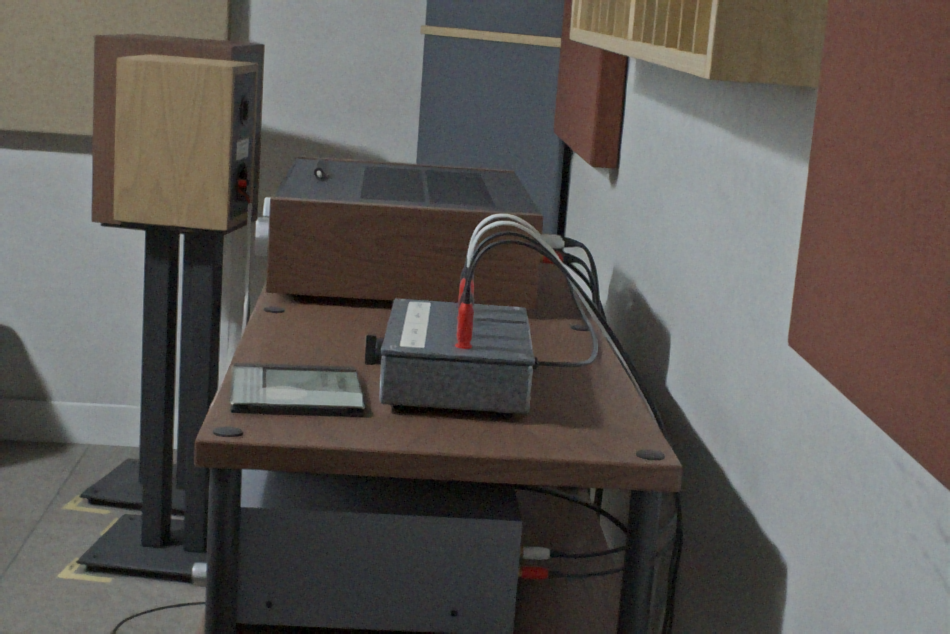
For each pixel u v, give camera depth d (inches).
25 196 125.91
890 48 37.76
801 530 49.26
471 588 52.56
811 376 49.18
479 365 53.06
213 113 96.58
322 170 78.28
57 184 125.82
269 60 124.41
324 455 49.22
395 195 73.86
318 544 51.93
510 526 52.12
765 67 47.91
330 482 54.67
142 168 97.86
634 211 85.66
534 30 115.34
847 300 39.99
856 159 39.95
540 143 116.18
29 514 112.92
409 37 124.55
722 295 62.56
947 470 32.40
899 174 36.55
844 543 44.79
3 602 97.11
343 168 83.21
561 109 108.82
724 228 62.94
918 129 35.43
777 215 54.62
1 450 127.20
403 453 49.34
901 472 40.37
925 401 33.93
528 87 116.38
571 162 116.03
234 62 100.72
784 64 47.91
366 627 52.69
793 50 47.83
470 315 53.66
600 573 54.96
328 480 54.87
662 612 61.29
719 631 59.58
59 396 129.83
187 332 115.18
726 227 62.58
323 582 52.24
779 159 54.82
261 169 126.36
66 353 129.02
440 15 121.86
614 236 92.45
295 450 49.13
